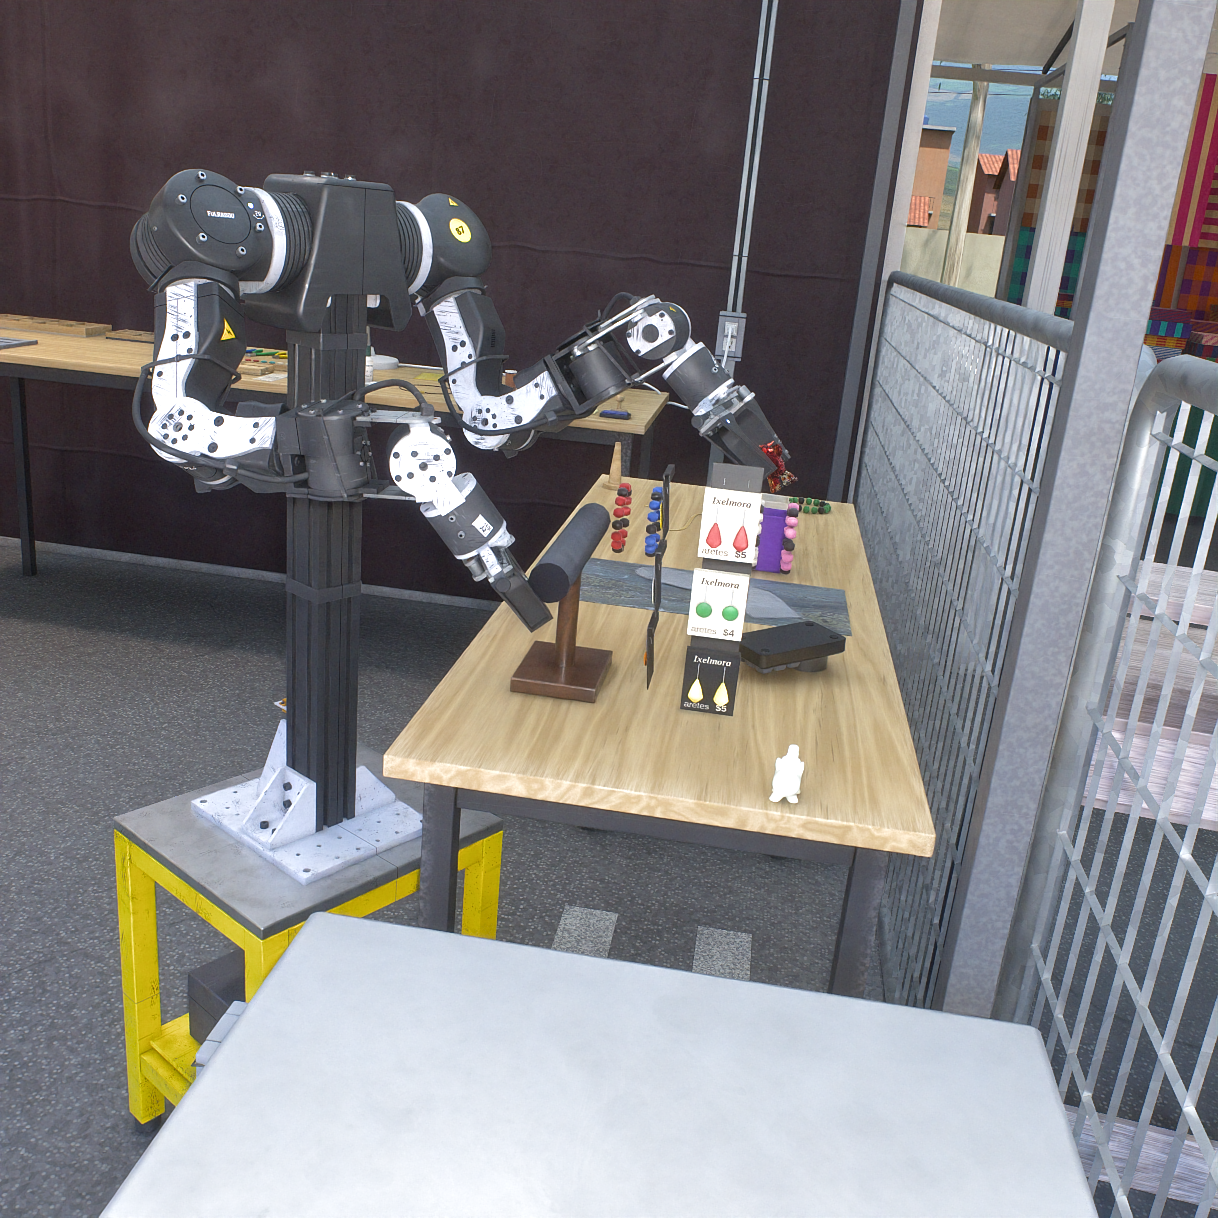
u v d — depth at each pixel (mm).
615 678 1266
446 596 3746
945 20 7579
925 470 2150
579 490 3596
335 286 1198
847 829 1000
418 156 3361
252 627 3399
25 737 2612
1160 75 746
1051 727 886
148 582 3692
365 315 1267
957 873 1429
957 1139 651
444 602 3753
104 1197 1453
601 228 3357
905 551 2301
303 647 1359
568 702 1192
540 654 1269
